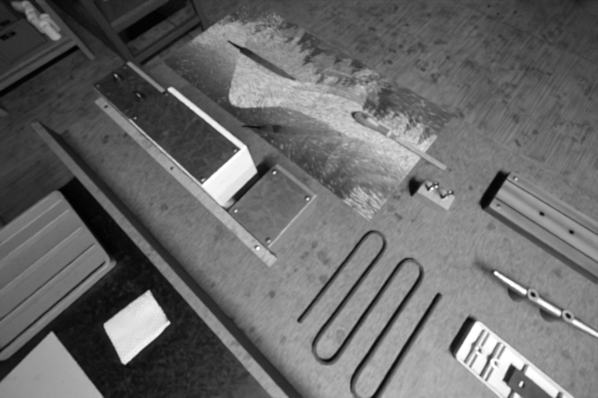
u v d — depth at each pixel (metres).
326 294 0.502
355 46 2.017
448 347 0.464
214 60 0.749
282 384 0.416
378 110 0.667
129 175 0.612
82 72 1.974
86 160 0.630
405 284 0.506
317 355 0.458
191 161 0.461
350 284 0.508
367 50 1.997
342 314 0.488
